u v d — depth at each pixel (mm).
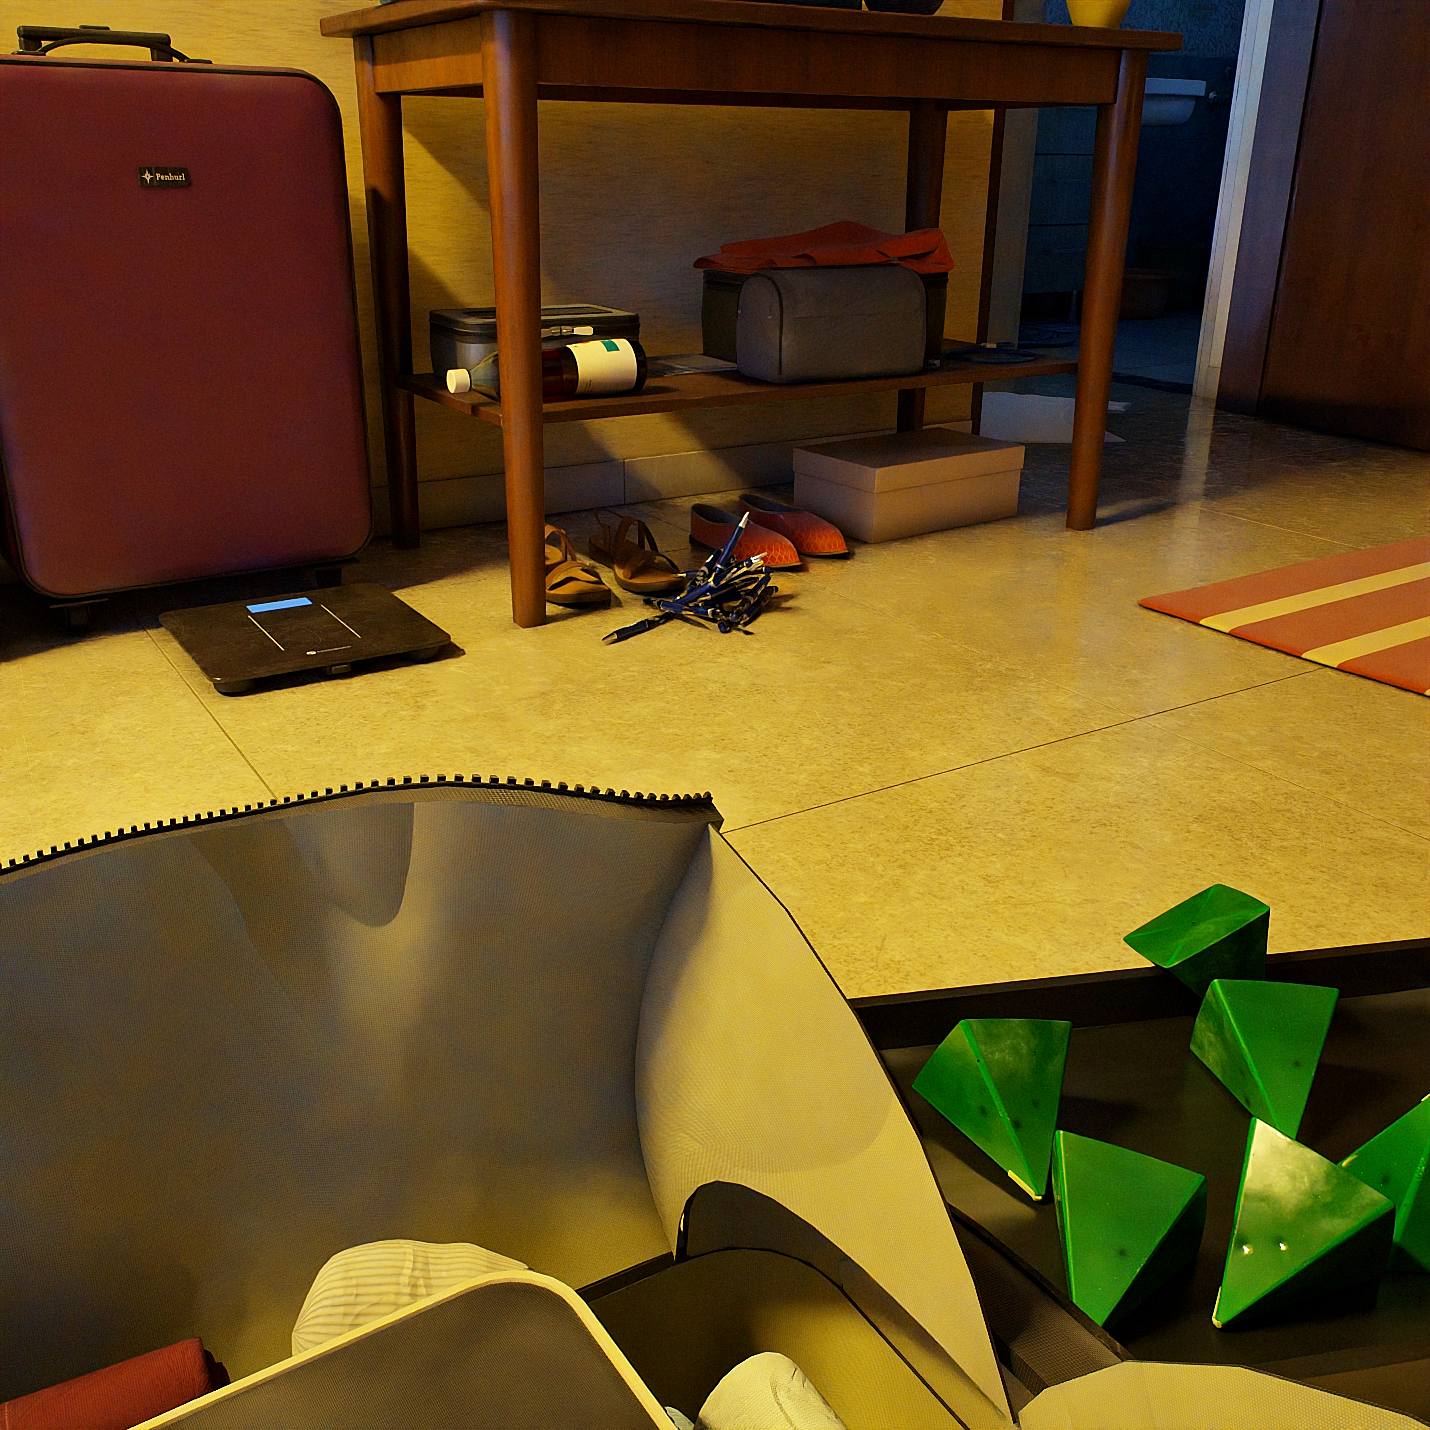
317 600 1772
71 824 1231
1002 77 1884
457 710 1491
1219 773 1353
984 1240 442
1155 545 2156
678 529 2227
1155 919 935
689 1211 550
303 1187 524
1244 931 864
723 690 1554
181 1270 495
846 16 1682
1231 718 1487
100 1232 479
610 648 1684
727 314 2138
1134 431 3065
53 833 1215
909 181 2406
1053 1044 808
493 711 1489
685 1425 492
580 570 1939
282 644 1611
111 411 1617
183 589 1897
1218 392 3328
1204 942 867
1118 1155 706
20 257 1520
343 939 504
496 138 1555
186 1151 506
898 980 1007
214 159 1594
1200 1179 691
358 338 1753
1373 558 2056
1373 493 2504
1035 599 1886
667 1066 523
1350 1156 783
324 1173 525
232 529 1735
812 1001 426
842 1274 542
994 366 2128
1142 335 4752
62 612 1714
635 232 2241
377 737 1420
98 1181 484
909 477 2152
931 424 2694
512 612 1814
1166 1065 892
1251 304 3208
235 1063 513
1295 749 1410
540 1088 544
